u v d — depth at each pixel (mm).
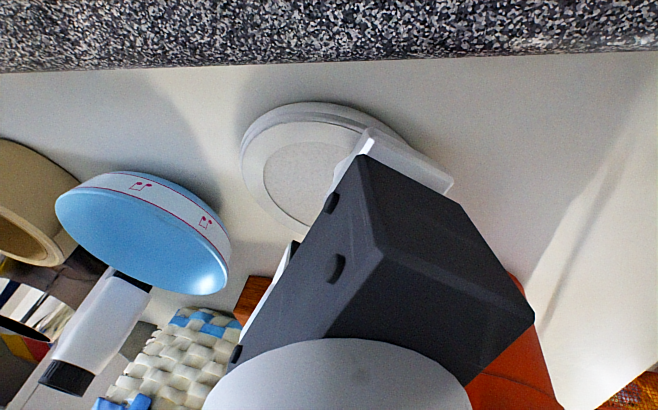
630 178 157
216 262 267
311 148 171
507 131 154
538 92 139
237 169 214
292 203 206
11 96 214
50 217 246
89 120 213
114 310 262
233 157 207
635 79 127
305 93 164
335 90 159
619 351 263
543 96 139
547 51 73
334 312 67
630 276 202
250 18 80
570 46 70
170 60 95
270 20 80
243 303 293
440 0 69
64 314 314
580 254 198
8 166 236
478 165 171
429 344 70
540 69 132
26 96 211
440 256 68
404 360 66
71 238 262
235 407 62
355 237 72
